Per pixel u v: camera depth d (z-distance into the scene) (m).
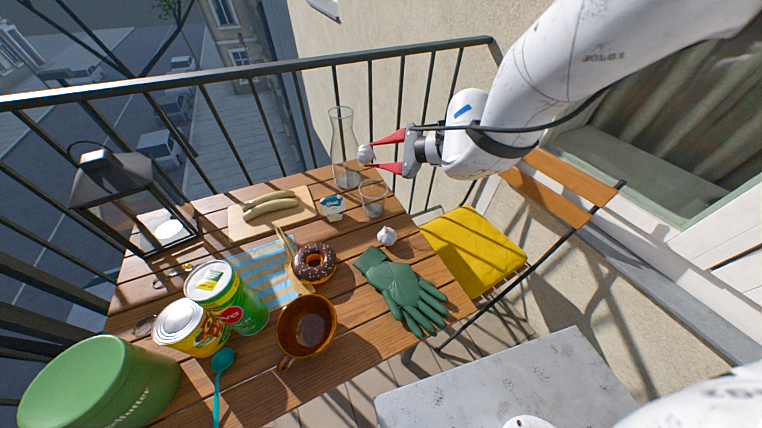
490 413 0.394
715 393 0.107
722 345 0.561
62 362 0.329
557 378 0.427
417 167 0.532
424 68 1.300
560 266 0.921
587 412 0.395
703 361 0.628
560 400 0.406
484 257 0.867
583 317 0.899
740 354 0.548
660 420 0.107
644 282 0.667
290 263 0.569
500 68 0.248
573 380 0.425
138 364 0.353
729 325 0.591
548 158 0.744
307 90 5.010
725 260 0.555
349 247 0.615
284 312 0.447
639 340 0.750
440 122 0.476
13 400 0.650
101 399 0.303
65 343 0.824
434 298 0.526
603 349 0.866
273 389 0.417
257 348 0.460
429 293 0.517
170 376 0.406
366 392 0.988
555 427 0.383
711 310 0.615
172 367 0.418
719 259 0.562
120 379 0.322
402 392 0.413
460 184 1.323
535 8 0.730
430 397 0.408
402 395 0.410
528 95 0.229
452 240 0.919
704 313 0.610
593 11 0.157
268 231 0.643
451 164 0.353
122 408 0.334
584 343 0.464
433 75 1.251
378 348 0.460
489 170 0.322
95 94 0.551
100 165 0.466
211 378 0.427
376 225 0.664
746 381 0.110
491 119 0.267
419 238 0.635
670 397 0.116
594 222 0.809
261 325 0.474
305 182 0.786
